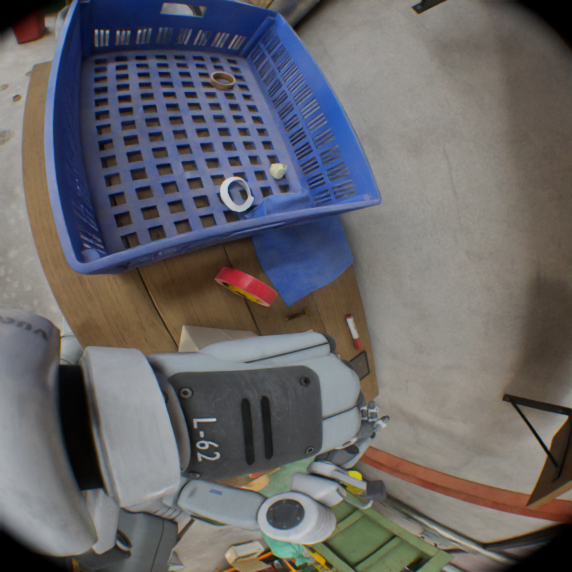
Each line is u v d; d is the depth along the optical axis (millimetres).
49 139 106
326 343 71
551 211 205
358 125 418
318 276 514
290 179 449
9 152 503
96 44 216
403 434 756
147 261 309
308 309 479
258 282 323
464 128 255
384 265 565
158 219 323
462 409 480
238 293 402
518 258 286
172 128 310
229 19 203
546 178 188
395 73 272
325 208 270
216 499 138
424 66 221
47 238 236
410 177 398
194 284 373
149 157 300
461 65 173
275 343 65
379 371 749
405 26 170
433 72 220
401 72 262
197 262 373
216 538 1119
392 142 384
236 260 411
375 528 595
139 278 323
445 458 572
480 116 219
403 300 557
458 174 315
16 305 642
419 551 337
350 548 489
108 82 219
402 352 625
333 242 532
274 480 942
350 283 574
